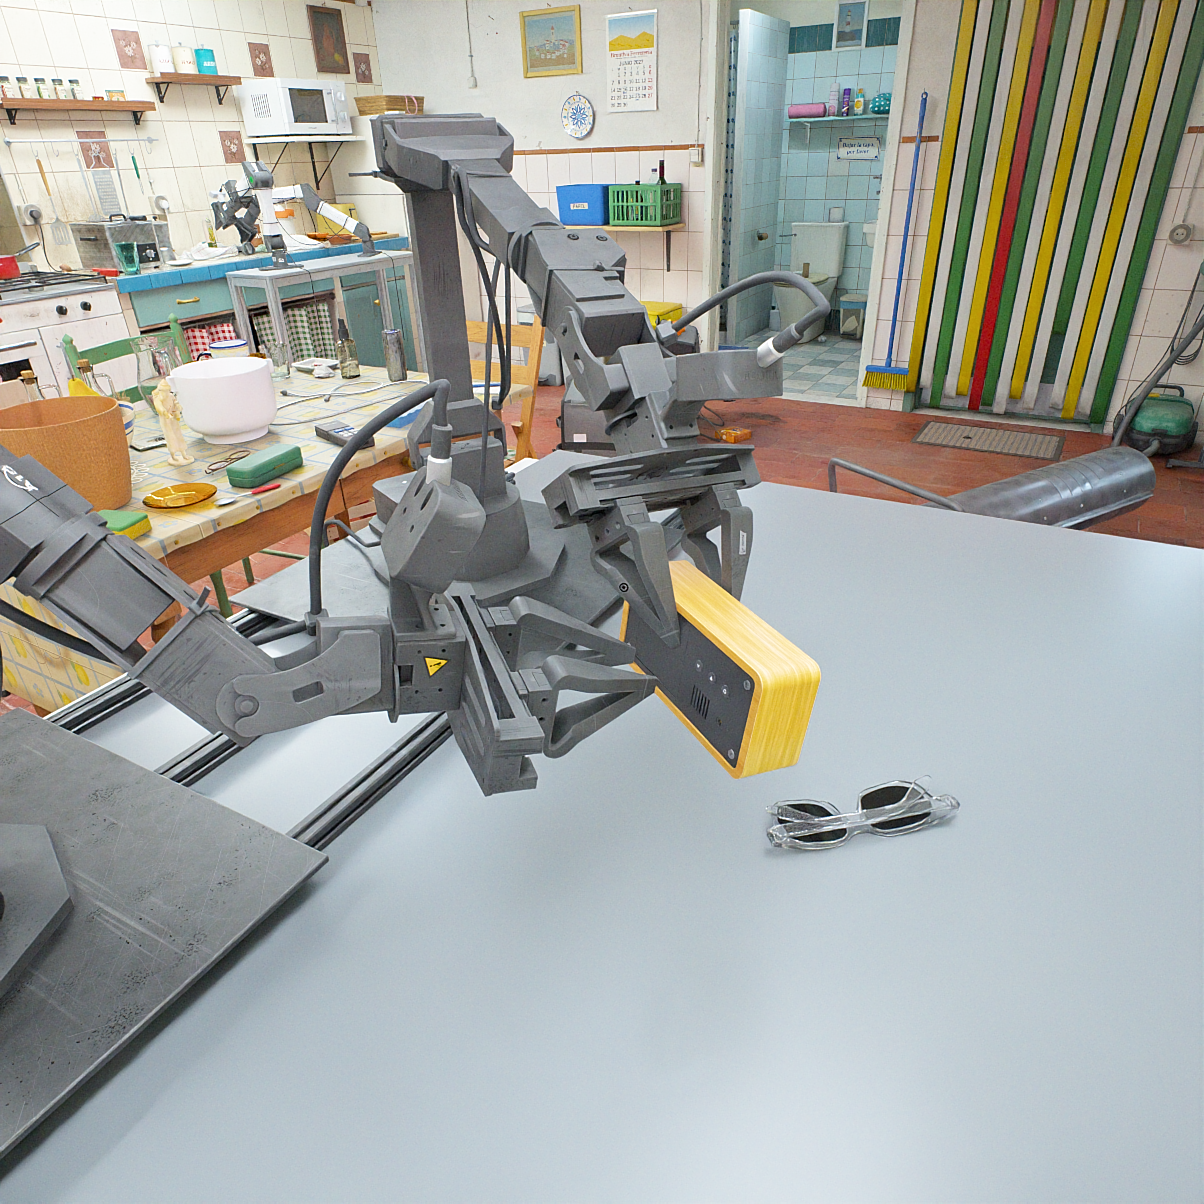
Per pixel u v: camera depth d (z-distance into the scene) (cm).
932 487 347.9
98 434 141.3
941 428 415.9
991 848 58.4
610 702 45.3
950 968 50.1
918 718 71.7
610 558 51.1
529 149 486.1
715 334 486.8
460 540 37.3
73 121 372.1
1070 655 79.6
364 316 470.1
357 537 100.0
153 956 49.5
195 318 384.1
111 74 381.4
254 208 415.5
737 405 465.7
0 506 33.8
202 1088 45.0
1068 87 351.6
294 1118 43.4
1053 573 94.5
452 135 68.9
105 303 345.3
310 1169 41.2
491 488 90.9
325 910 55.4
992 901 54.4
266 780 67.2
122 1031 45.2
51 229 368.5
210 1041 47.4
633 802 63.6
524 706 40.4
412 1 482.0
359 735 72.0
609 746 69.6
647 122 445.9
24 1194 40.6
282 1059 46.3
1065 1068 44.5
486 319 554.1
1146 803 61.8
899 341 431.2
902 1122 42.3
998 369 411.7
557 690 41.5
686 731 71.1
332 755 69.7
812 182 603.8
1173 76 333.9
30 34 350.9
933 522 108.0
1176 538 297.4
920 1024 47.0
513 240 57.6
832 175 595.3
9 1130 40.8
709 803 63.3
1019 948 51.2
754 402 470.1
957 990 48.8
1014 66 366.9
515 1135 42.4
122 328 353.1
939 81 374.3
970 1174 40.1
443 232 77.8
